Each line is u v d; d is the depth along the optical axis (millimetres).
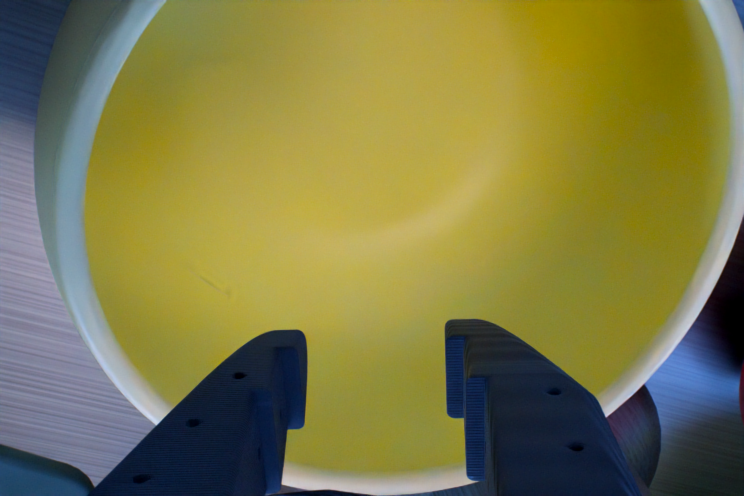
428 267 241
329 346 234
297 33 215
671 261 212
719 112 197
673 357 281
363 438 219
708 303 275
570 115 230
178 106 215
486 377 121
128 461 110
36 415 248
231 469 108
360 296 240
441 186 237
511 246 239
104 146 205
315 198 232
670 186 216
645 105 218
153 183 217
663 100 214
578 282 230
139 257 214
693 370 284
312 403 225
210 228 227
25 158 220
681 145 212
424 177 235
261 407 122
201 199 225
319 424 220
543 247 236
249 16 211
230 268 230
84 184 163
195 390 122
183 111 216
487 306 238
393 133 229
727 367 286
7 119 216
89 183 201
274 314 233
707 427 295
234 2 209
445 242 241
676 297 205
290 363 132
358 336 237
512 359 124
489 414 115
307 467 199
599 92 224
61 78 162
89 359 244
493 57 226
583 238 231
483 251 240
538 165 235
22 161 220
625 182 225
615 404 204
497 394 118
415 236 241
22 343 239
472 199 239
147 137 214
